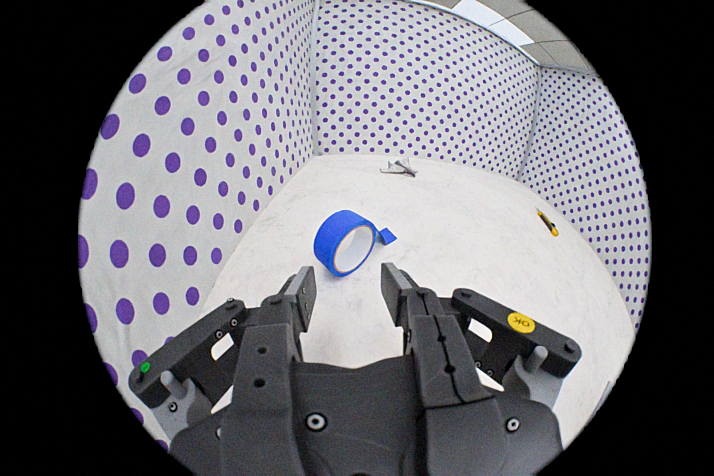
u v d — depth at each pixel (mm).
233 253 225
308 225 285
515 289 184
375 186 425
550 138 419
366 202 354
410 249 247
